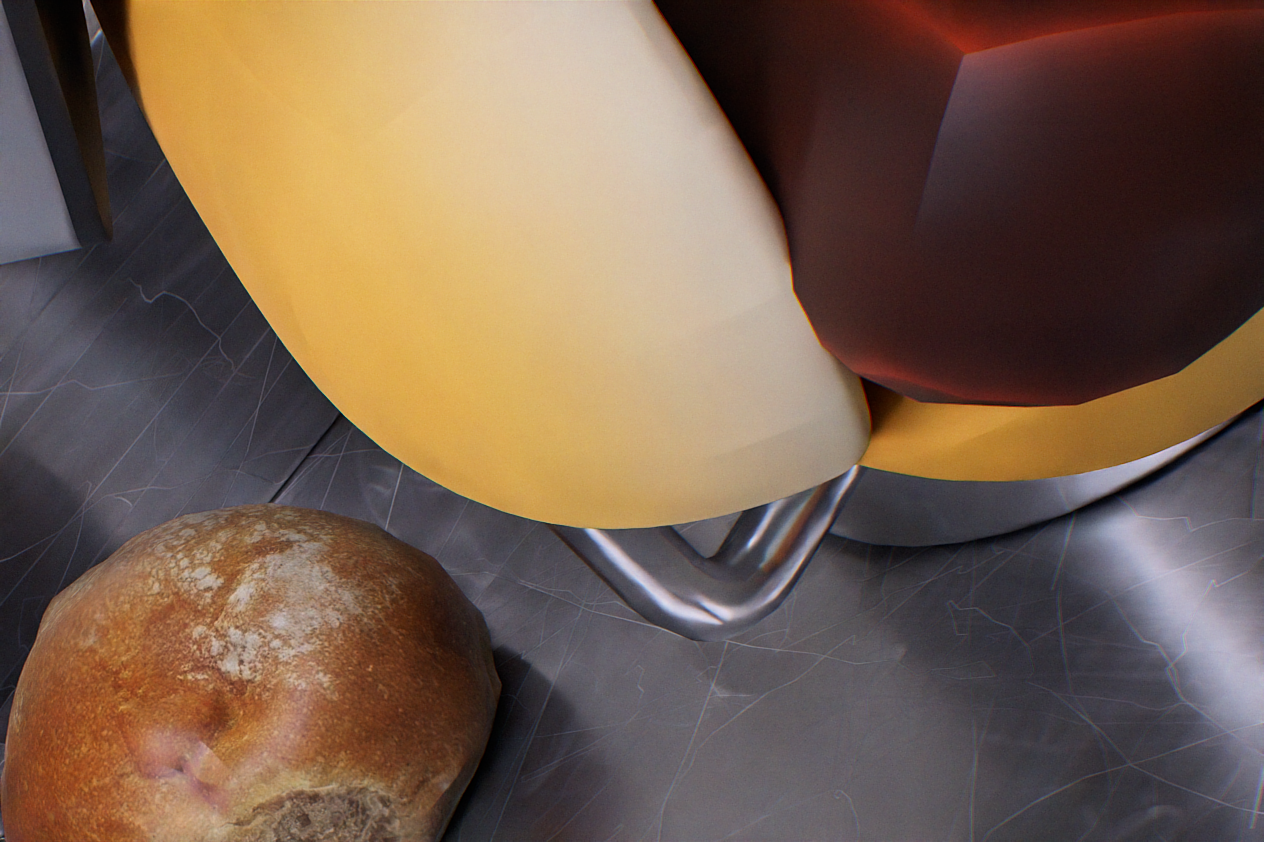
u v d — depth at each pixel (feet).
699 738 1.812
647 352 0.474
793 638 1.813
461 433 0.502
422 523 2.169
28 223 0.589
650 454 0.495
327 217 0.481
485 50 0.455
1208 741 1.546
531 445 0.498
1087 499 1.703
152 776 1.867
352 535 1.927
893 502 1.747
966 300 0.438
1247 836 1.491
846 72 0.441
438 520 2.158
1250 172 0.428
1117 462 0.537
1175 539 1.653
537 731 1.923
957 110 0.425
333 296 0.491
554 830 1.849
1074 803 1.579
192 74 0.526
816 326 0.469
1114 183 0.424
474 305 0.475
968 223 0.430
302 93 0.478
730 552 1.634
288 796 1.850
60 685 1.922
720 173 0.454
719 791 1.770
